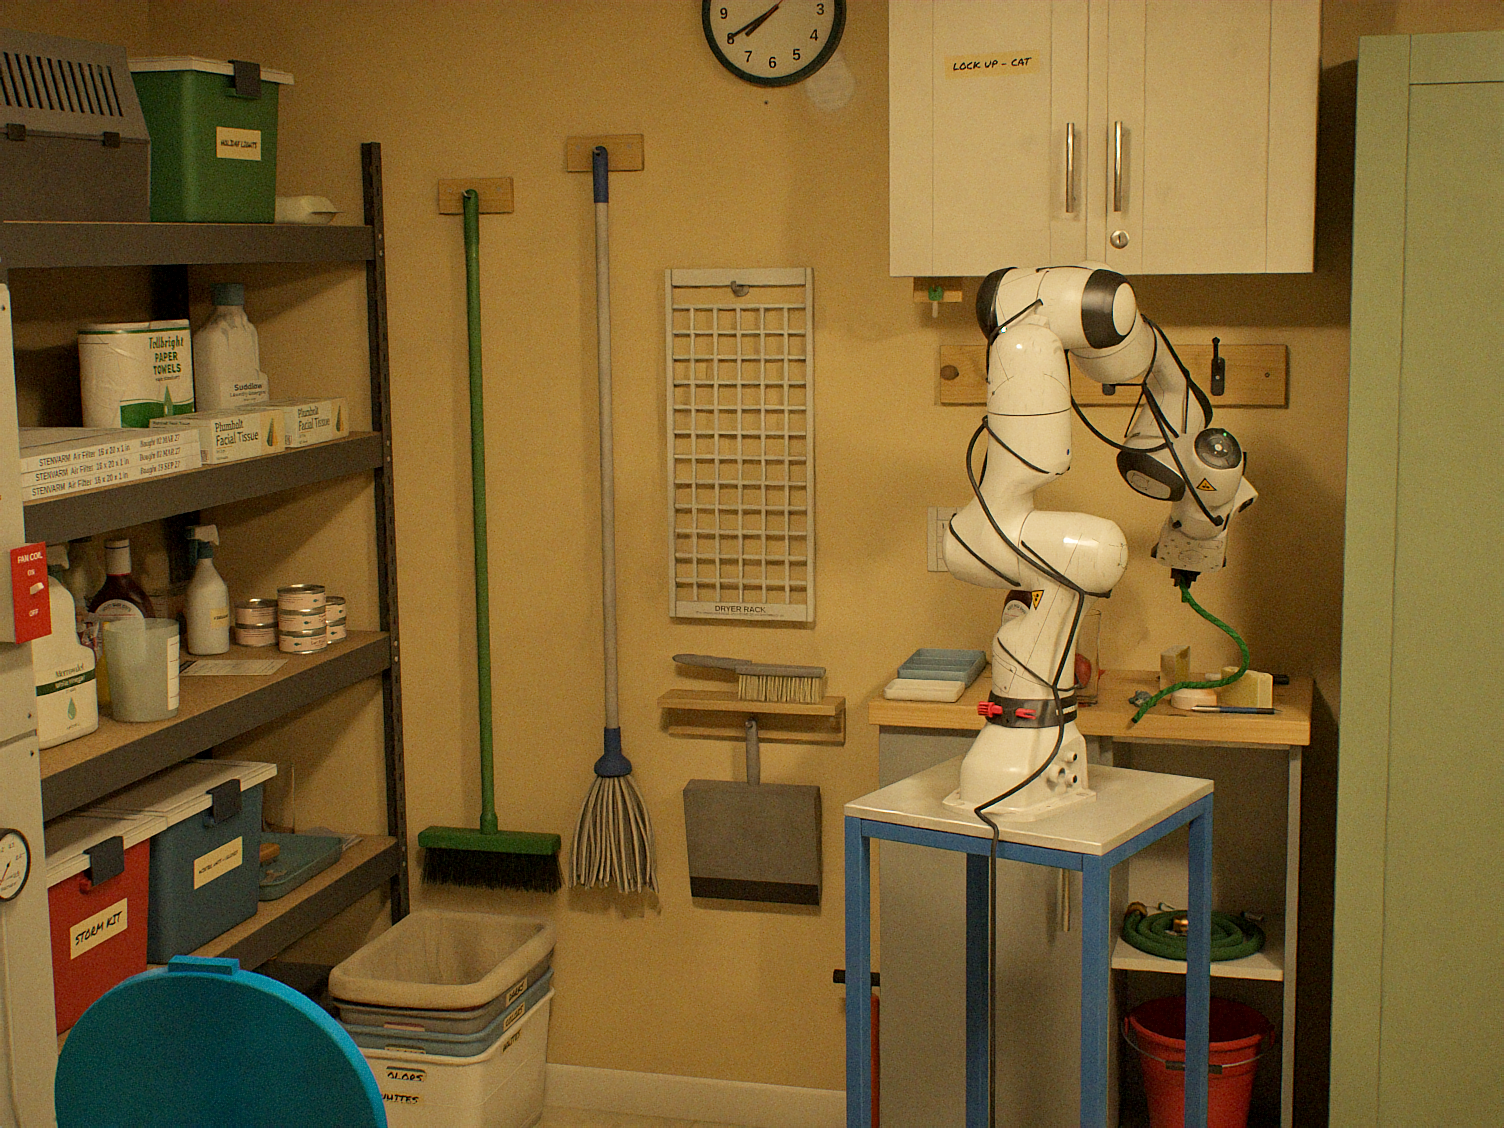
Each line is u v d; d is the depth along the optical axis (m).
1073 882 3.450
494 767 4.064
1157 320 3.611
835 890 3.915
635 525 3.917
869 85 3.684
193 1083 2.346
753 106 3.744
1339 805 3.221
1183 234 3.307
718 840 3.902
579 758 4.014
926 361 3.727
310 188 3.993
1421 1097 3.260
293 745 4.174
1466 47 3.020
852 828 2.877
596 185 3.789
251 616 3.915
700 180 3.789
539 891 4.077
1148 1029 3.664
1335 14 3.464
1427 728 3.178
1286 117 3.241
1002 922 3.492
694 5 3.747
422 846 4.050
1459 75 3.028
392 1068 3.761
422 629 4.063
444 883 4.129
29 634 2.676
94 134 3.160
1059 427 2.798
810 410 3.767
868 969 2.916
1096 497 3.682
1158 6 3.275
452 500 4.008
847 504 3.803
